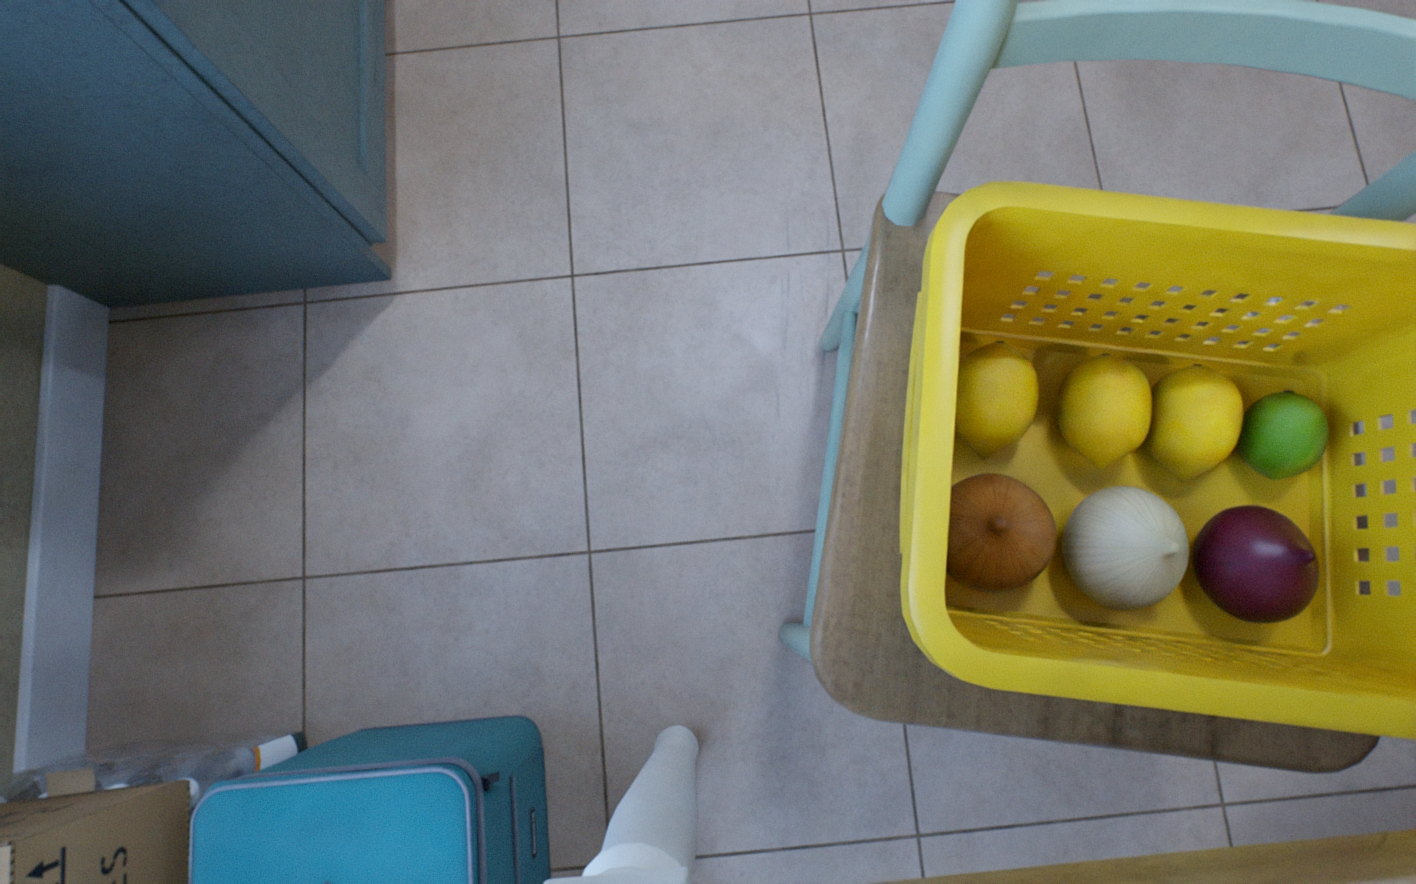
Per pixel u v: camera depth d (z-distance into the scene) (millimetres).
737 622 999
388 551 1023
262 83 718
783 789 962
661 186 1111
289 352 1075
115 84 652
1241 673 405
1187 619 548
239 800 688
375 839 678
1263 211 427
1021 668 384
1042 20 431
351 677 994
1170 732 538
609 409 1053
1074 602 551
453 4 1172
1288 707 379
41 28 585
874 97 1132
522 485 1036
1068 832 947
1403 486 496
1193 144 1111
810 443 1040
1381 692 395
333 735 981
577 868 949
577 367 1064
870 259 609
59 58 617
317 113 841
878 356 590
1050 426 575
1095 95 1128
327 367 1070
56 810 688
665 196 1108
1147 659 418
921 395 414
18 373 950
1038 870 275
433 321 1080
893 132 1121
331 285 1089
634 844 486
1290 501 562
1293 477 565
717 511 1026
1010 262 483
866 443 578
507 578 1014
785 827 953
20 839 587
